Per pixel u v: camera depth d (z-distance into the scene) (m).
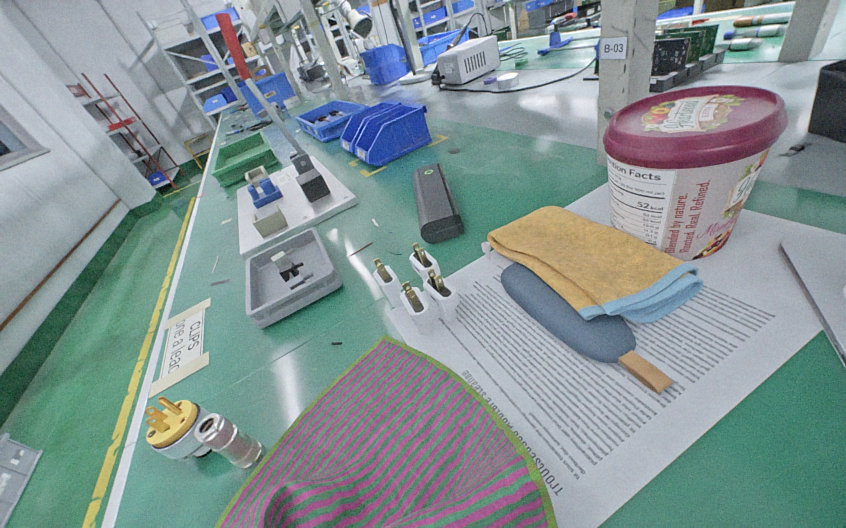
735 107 0.243
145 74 5.325
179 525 0.243
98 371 1.907
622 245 0.292
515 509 0.157
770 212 0.306
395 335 0.325
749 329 0.231
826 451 0.173
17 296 2.265
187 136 5.911
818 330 0.218
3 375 1.915
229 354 0.378
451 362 0.282
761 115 0.225
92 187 3.816
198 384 0.355
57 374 2.012
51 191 3.143
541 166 0.504
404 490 0.216
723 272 0.271
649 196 0.264
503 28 7.573
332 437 0.260
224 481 0.260
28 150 3.267
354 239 0.501
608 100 0.399
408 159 0.701
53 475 1.403
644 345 0.244
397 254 0.434
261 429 0.287
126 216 4.145
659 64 0.620
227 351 0.383
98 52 4.996
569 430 0.215
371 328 0.343
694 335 0.239
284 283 0.446
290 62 3.645
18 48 3.405
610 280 0.266
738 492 0.171
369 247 0.469
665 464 0.188
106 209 3.840
